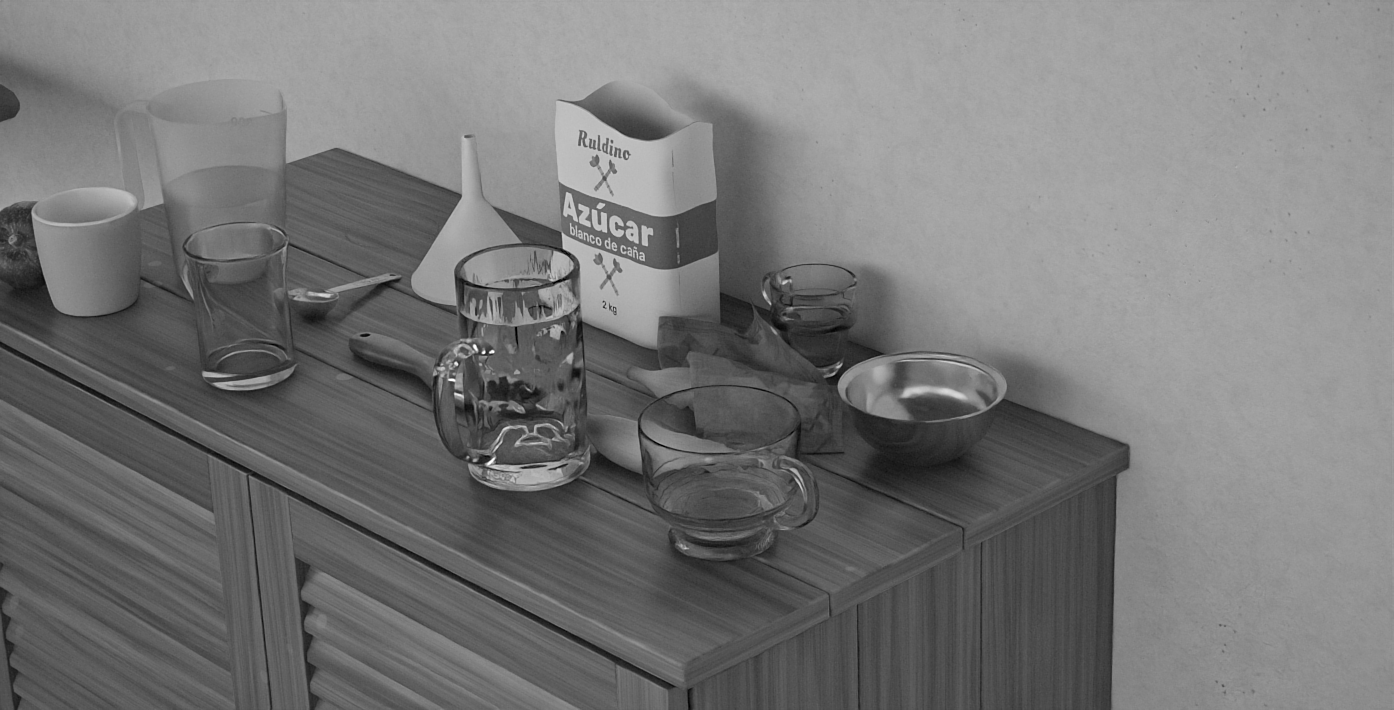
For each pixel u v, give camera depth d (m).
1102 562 2.234
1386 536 2.048
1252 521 2.133
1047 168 2.177
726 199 2.449
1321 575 2.101
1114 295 2.166
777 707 2.022
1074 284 2.192
